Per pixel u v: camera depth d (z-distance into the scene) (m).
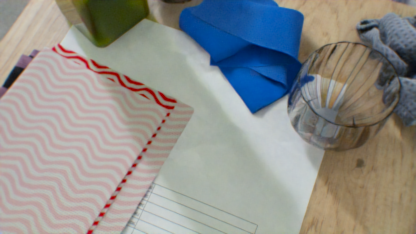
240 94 0.409
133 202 0.369
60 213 0.362
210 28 0.420
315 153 0.387
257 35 0.415
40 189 0.371
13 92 0.406
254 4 0.440
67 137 0.390
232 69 0.421
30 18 0.458
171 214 0.367
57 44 0.436
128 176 0.376
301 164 0.383
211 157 0.388
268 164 0.384
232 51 0.416
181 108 0.406
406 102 0.359
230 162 0.385
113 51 0.438
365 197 0.370
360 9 0.452
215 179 0.379
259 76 0.418
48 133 0.392
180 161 0.387
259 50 0.427
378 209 0.366
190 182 0.378
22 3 1.601
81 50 0.439
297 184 0.375
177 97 0.414
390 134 0.393
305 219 0.364
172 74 0.425
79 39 0.445
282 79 0.406
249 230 0.360
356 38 0.437
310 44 0.436
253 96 0.406
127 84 0.414
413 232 0.358
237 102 0.410
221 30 0.422
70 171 0.377
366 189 0.373
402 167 0.380
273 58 0.421
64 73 0.418
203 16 0.430
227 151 0.390
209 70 0.426
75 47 0.441
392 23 0.404
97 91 0.409
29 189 0.371
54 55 0.427
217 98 0.413
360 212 0.365
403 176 0.377
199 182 0.378
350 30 0.441
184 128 0.400
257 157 0.387
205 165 0.385
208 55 0.433
